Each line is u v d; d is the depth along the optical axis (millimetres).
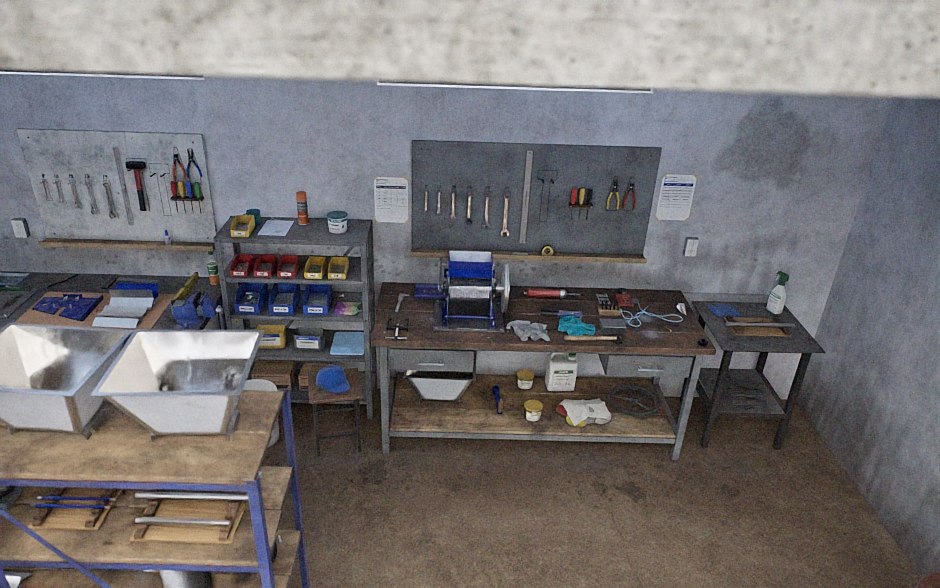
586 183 4283
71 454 2314
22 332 2467
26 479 2238
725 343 4224
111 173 4268
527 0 1063
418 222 4414
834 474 4408
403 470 4328
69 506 2568
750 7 1066
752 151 4211
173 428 2334
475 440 4600
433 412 4524
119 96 4073
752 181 4302
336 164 4264
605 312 4313
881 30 1081
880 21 1075
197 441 2389
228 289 4688
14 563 2426
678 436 4378
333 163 4261
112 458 2303
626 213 4377
